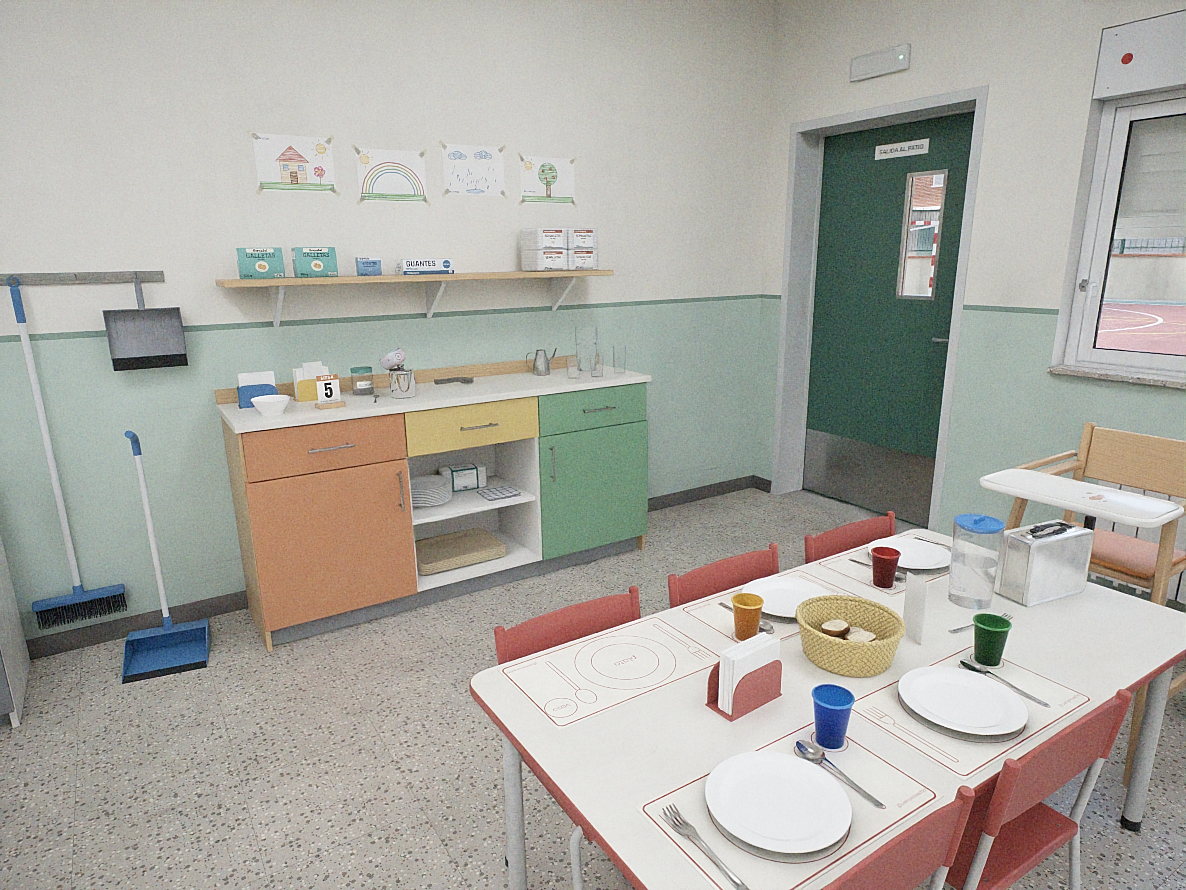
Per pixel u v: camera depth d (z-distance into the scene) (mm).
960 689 1516
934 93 3401
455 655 2823
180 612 3085
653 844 1141
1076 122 2940
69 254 2647
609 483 3556
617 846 1138
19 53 2466
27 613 2809
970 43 3234
